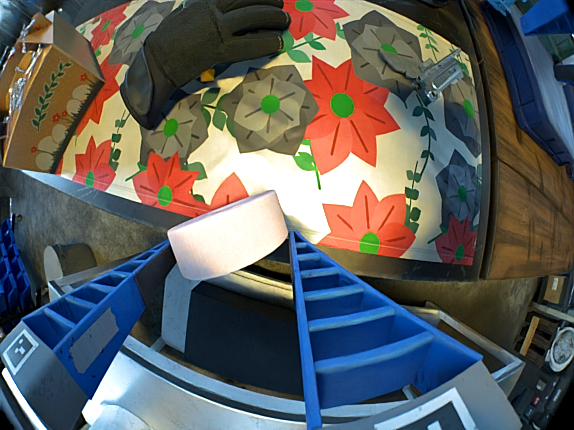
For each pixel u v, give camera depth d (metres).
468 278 0.217
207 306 0.591
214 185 0.225
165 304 0.694
